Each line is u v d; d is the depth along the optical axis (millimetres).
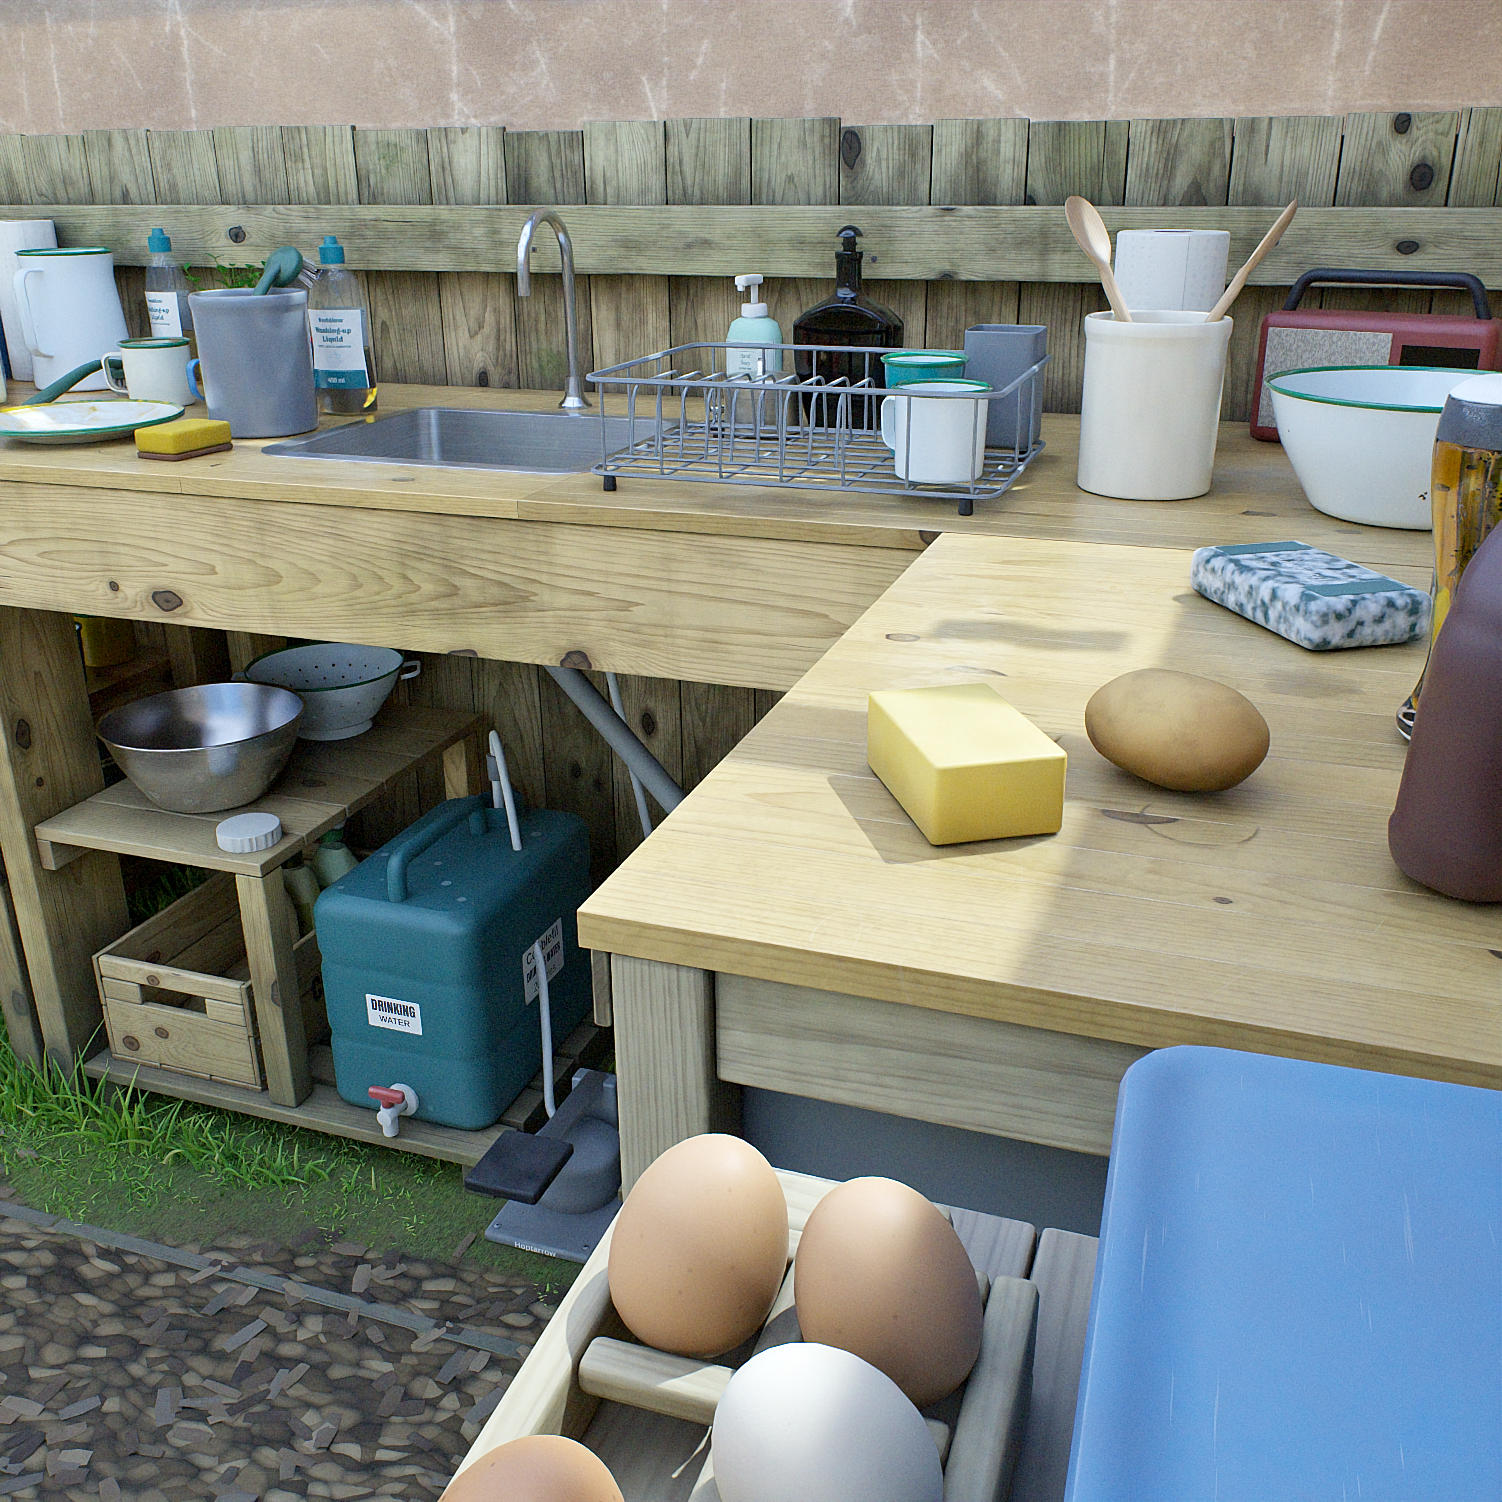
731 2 1824
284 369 1689
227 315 1648
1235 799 723
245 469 1531
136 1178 1854
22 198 2238
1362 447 1199
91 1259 1717
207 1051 1912
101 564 1582
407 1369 1557
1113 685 741
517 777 2311
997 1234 431
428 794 2382
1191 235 1479
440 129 1973
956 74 1765
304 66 2045
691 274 1886
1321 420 1216
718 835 689
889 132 1784
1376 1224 306
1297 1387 265
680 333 1962
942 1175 669
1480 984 560
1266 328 1590
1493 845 596
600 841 2302
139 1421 1494
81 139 2167
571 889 1969
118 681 2109
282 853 1782
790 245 1830
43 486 1570
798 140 1823
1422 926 602
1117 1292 285
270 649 2262
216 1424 1490
